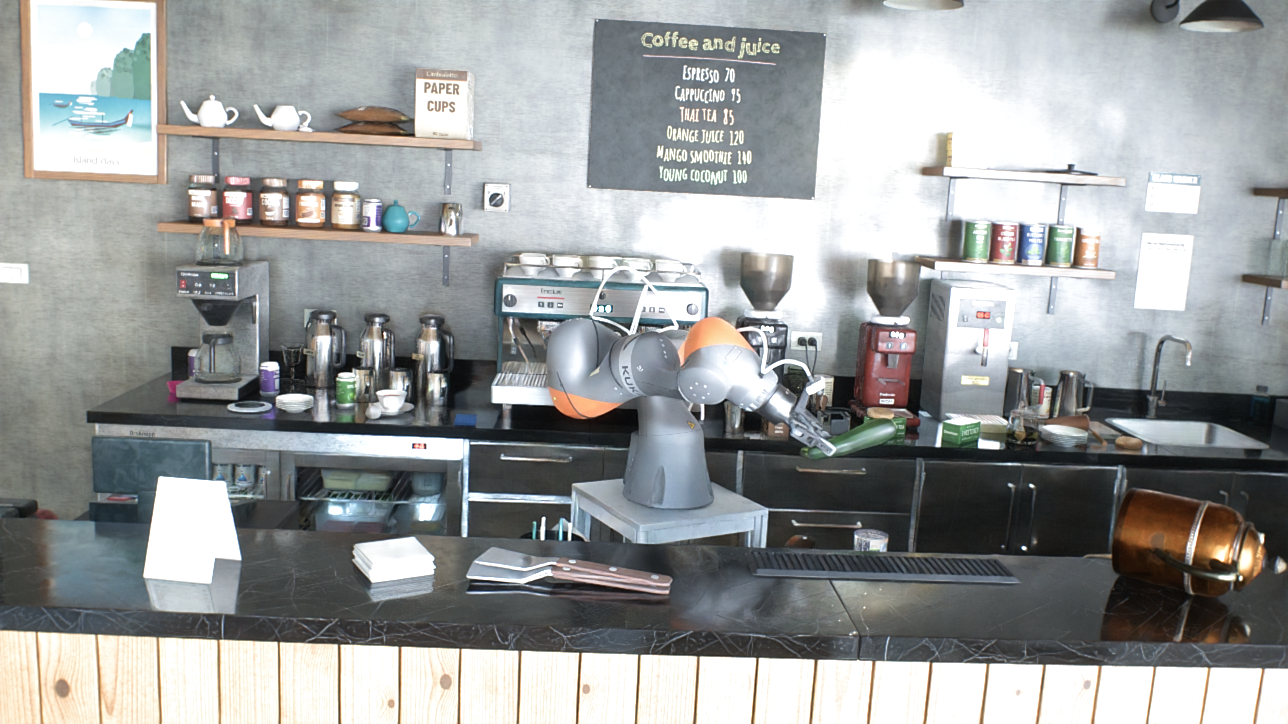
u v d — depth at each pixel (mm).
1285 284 4054
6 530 1793
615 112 4078
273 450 3548
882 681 1778
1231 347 4354
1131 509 1807
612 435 3565
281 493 3553
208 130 3783
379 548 1730
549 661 1745
